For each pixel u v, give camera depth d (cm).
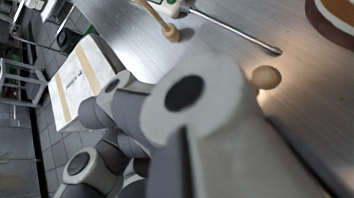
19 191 132.5
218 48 9.9
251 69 6.5
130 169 77.6
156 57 17.6
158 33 17.9
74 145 138.2
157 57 17.4
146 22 20.1
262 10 5.7
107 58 57.8
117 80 6.0
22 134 196.6
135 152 5.9
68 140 149.1
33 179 151.2
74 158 7.9
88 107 7.2
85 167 6.5
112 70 52.3
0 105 217.1
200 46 11.9
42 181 165.7
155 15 12.4
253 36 6.5
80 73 69.5
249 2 6.8
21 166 159.2
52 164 159.8
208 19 10.6
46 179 159.7
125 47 23.3
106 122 6.2
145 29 20.1
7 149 169.5
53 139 175.0
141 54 20.0
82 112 7.6
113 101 5.1
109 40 27.2
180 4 13.7
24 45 416.4
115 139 7.3
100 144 7.6
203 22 11.8
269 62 5.1
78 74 70.8
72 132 147.6
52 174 152.9
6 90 317.6
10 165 154.4
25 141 190.0
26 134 199.4
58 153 156.9
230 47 8.6
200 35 12.0
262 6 5.7
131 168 77.3
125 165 6.4
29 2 219.4
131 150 6.2
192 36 13.0
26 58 367.2
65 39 150.5
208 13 11.2
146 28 20.0
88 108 7.2
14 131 194.7
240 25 7.7
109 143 7.3
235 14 8.2
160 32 17.6
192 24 13.1
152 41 18.6
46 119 205.0
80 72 69.8
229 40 8.8
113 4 27.9
